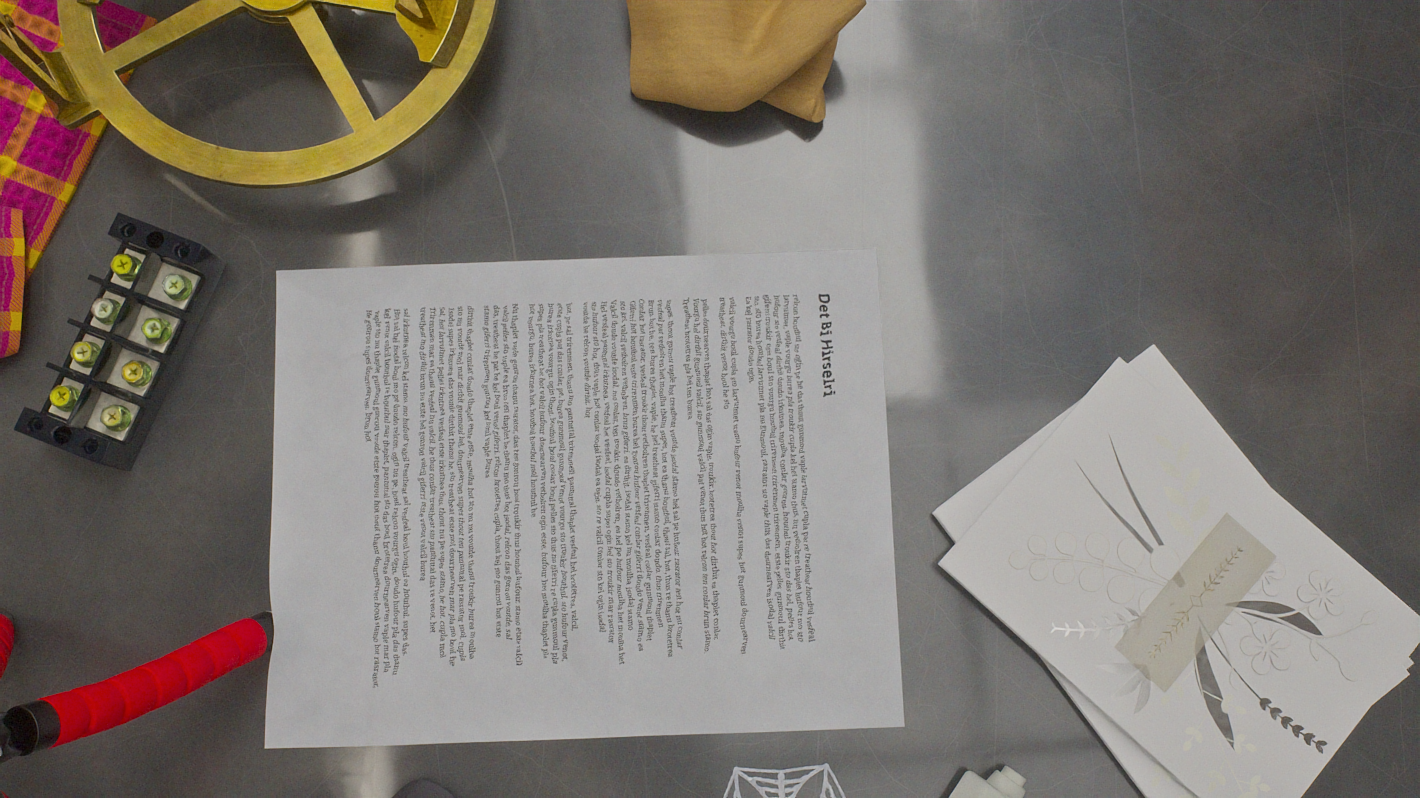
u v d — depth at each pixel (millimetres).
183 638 614
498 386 632
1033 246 642
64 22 620
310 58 660
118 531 622
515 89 657
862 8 608
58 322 639
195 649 560
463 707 607
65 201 646
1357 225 642
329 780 603
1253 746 591
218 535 621
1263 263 639
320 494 624
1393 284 637
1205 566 607
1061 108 653
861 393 630
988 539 605
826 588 615
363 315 638
